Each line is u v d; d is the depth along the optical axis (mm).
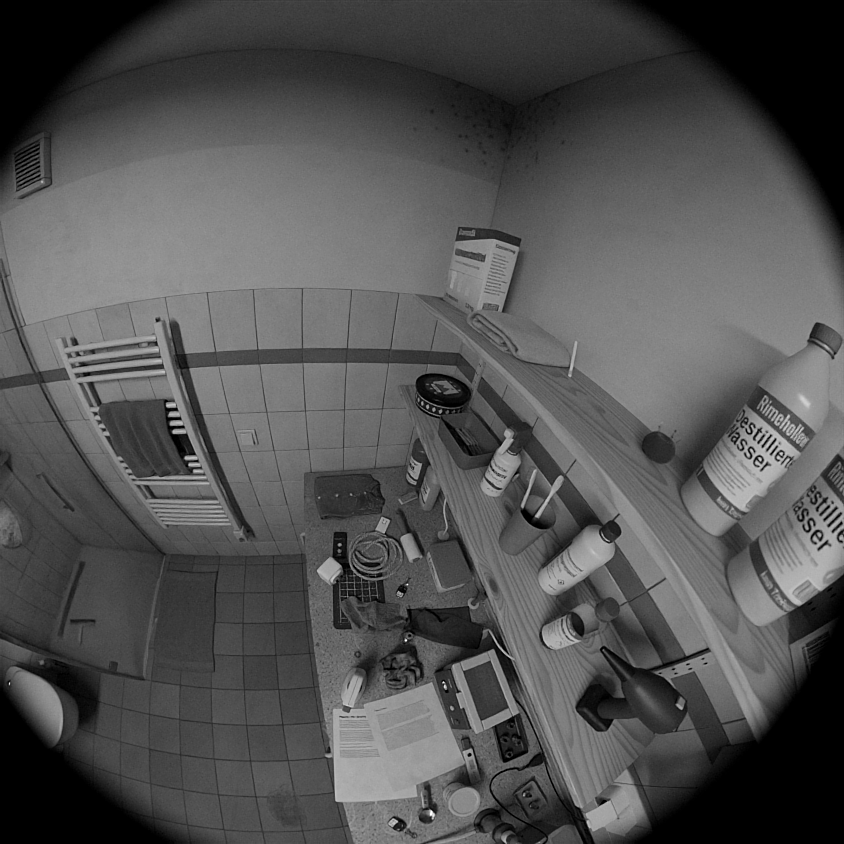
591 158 341
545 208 509
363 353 918
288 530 1461
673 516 189
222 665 963
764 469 114
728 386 215
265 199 544
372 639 678
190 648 966
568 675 290
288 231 619
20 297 334
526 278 628
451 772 357
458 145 552
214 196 490
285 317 768
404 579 863
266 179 509
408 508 1121
